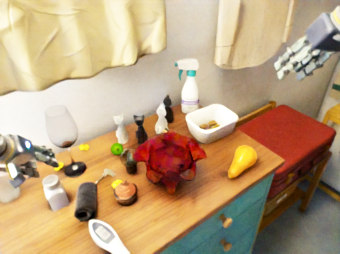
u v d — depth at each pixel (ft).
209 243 2.849
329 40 1.809
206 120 3.354
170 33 3.202
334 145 5.479
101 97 3.051
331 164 5.704
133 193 2.347
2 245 2.102
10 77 2.015
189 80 3.333
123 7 2.244
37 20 1.984
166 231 2.184
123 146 3.056
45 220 2.281
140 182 2.614
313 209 5.743
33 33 1.977
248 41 3.750
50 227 2.226
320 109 7.489
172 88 3.660
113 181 2.629
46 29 2.061
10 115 2.542
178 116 3.536
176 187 2.557
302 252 4.982
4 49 1.906
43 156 2.237
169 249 2.334
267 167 2.757
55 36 2.126
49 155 2.405
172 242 2.155
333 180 5.813
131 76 3.160
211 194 2.484
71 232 2.186
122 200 2.305
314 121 4.506
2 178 2.678
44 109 2.714
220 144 3.063
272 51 4.215
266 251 5.006
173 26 3.179
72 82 2.756
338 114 5.122
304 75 2.220
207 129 3.206
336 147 5.460
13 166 1.944
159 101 3.629
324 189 5.941
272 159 2.852
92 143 3.106
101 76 2.923
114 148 2.844
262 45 3.959
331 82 6.970
